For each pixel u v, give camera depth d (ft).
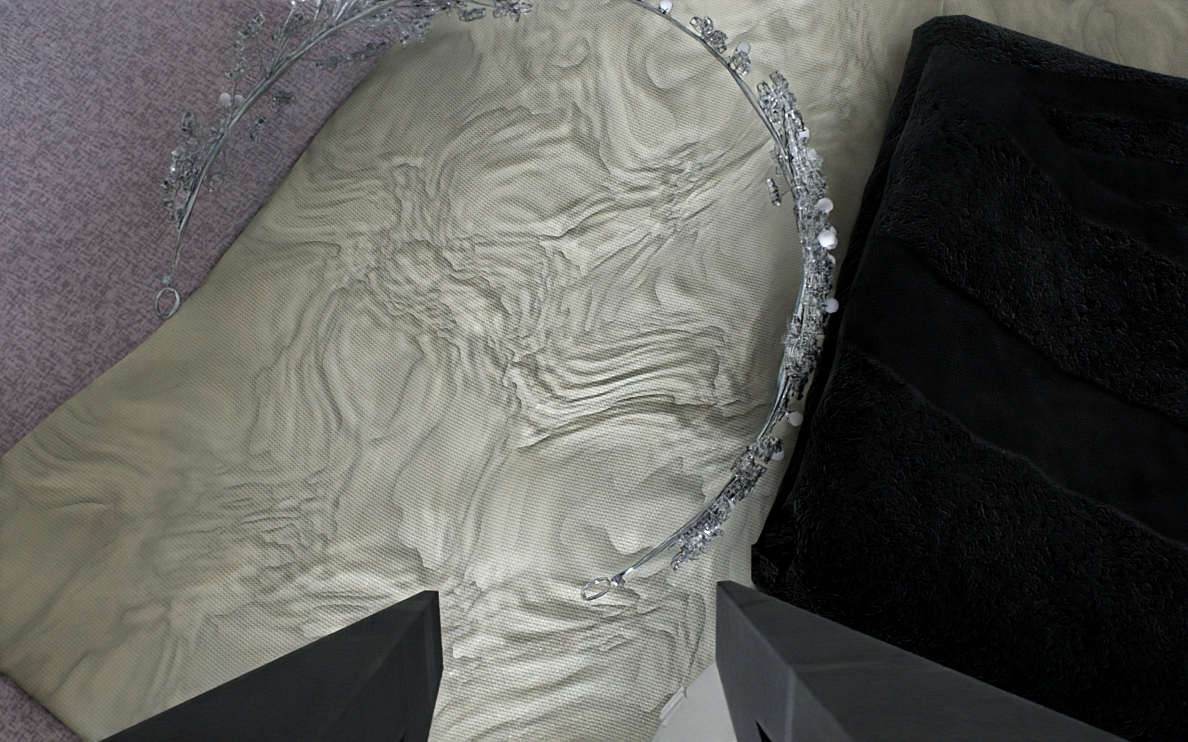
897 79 1.171
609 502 1.045
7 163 1.127
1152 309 1.003
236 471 1.047
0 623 1.005
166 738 0.319
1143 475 0.962
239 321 1.083
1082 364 0.986
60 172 1.126
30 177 1.124
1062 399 0.975
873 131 1.155
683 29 1.054
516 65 1.164
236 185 1.127
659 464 1.056
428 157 1.134
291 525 1.037
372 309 1.090
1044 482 0.955
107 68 1.157
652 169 1.139
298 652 0.389
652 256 1.114
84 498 1.037
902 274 0.972
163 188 1.019
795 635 0.396
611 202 1.128
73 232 1.110
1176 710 0.919
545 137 1.144
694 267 1.112
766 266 1.113
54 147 1.133
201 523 1.035
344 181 1.123
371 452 1.056
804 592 0.947
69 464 1.042
